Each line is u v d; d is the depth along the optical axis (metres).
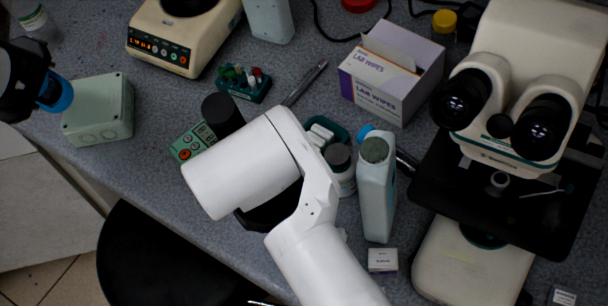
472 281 0.820
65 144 1.113
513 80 0.540
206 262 1.273
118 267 1.302
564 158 0.741
